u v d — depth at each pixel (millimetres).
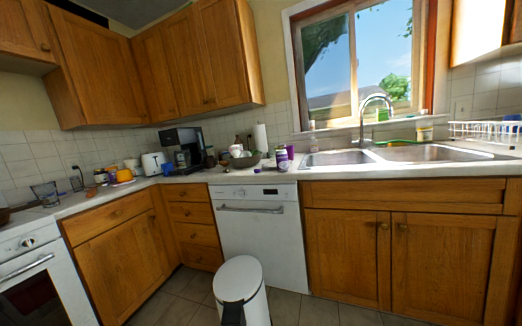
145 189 1141
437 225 678
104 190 1032
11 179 974
